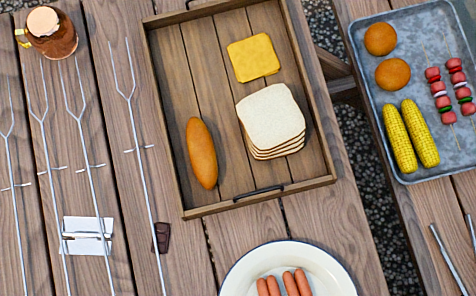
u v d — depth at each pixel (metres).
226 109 1.197
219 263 1.127
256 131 1.127
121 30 1.268
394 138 1.443
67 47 1.224
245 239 1.135
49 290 1.134
